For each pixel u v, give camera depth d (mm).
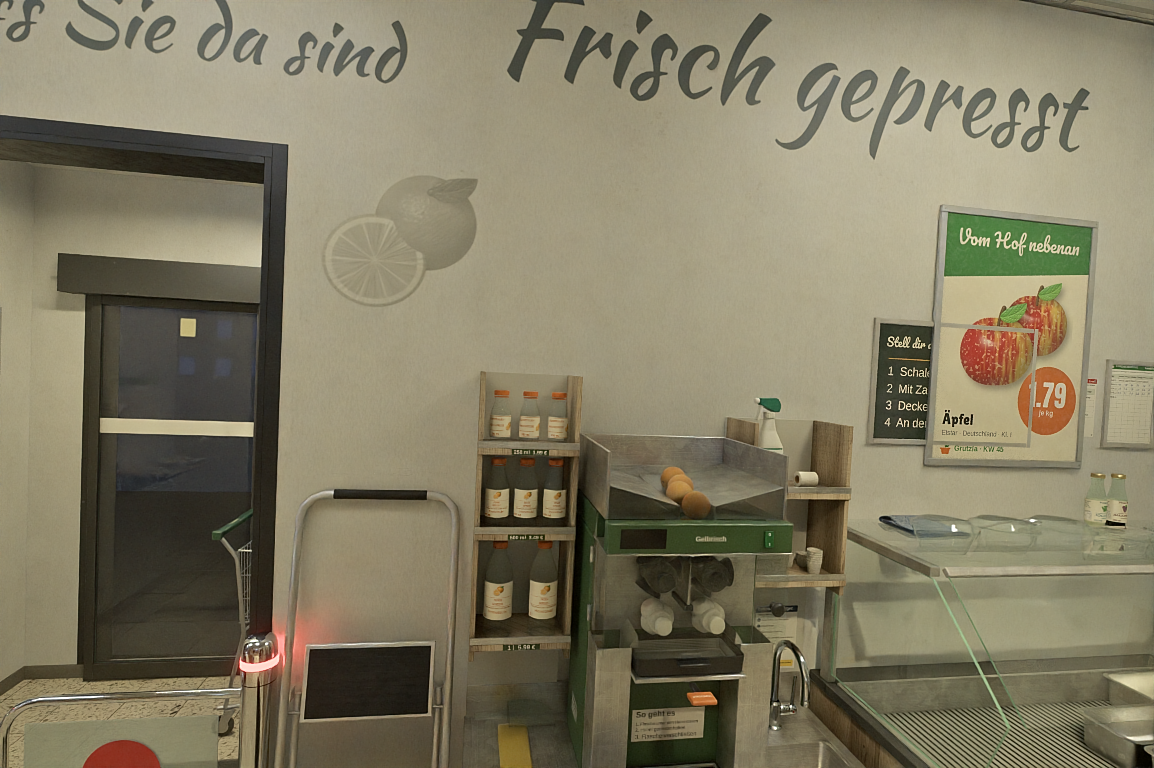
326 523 1659
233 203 3233
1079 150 2037
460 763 1748
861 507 1943
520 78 1706
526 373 1724
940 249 1941
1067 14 2009
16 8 1487
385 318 1666
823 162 1875
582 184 1747
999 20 1965
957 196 1962
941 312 1950
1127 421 2108
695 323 1822
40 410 3110
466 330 1705
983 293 1981
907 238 1936
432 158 1672
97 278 3018
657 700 1512
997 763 1638
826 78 1867
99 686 3110
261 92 1590
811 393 1897
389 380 1674
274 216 1603
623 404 1793
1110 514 1945
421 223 1672
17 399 3017
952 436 1980
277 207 1604
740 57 1814
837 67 1872
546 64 1717
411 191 1664
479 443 1511
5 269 2904
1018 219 1989
